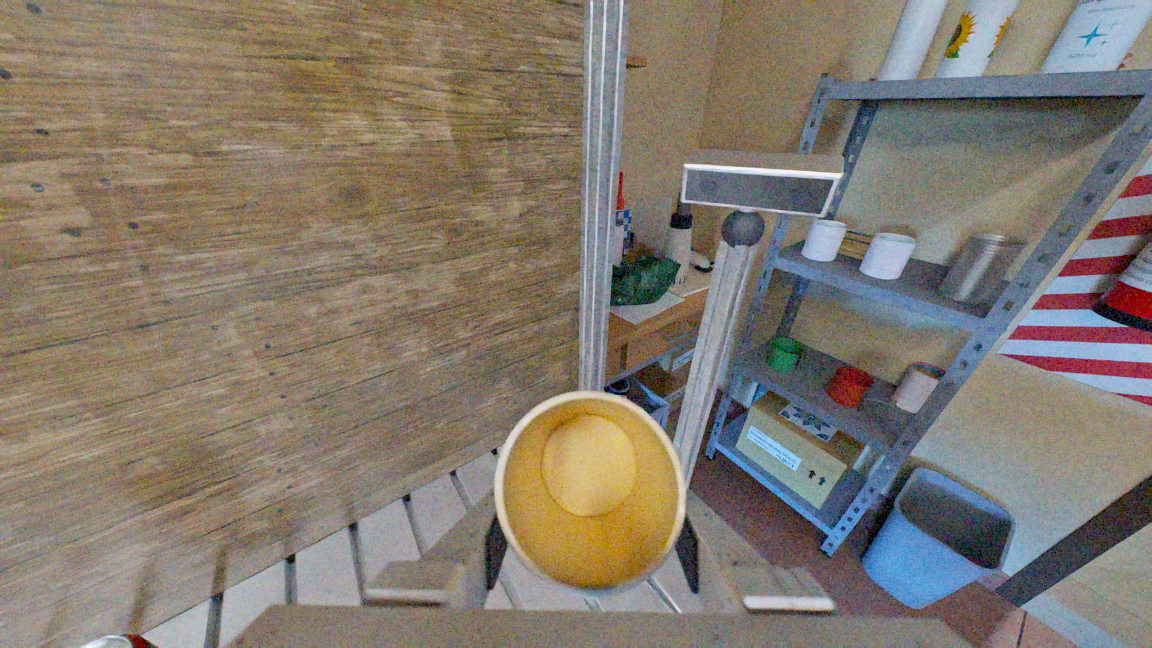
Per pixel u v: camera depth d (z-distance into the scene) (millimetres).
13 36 169
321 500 372
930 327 1040
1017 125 810
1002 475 1009
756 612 72
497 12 279
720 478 1434
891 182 1014
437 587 78
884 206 1042
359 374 338
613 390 1369
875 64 968
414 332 353
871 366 1193
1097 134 734
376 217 290
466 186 322
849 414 1036
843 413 1039
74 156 193
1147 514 823
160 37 193
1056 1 726
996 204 870
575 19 316
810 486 1201
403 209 299
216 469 300
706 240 1565
